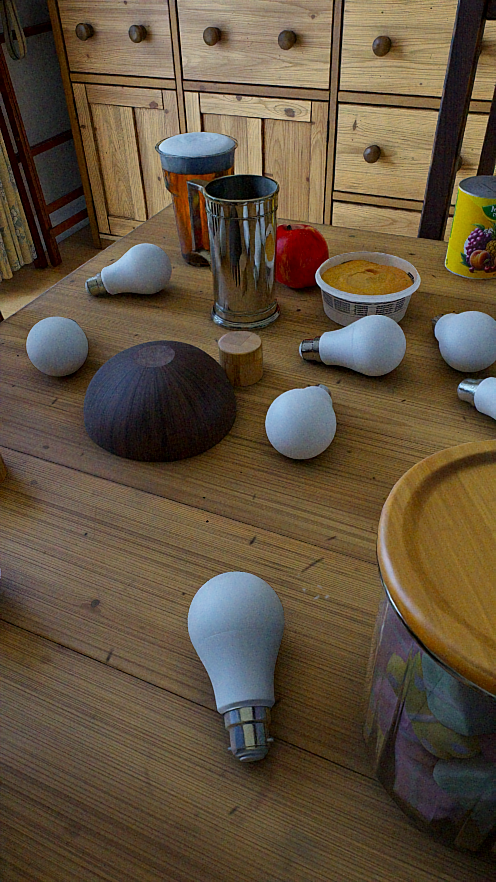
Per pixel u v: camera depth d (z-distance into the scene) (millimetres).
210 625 373
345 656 411
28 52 2417
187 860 326
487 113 1855
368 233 918
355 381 641
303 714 383
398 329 616
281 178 2229
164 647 420
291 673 403
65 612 442
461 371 650
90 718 385
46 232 2522
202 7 1989
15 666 412
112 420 552
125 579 462
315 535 489
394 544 264
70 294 801
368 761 361
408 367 658
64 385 650
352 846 329
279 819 340
